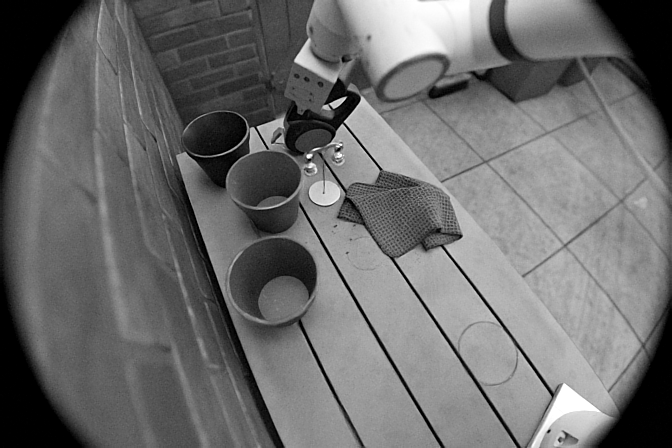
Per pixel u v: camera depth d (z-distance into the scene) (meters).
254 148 0.622
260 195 0.540
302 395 0.392
